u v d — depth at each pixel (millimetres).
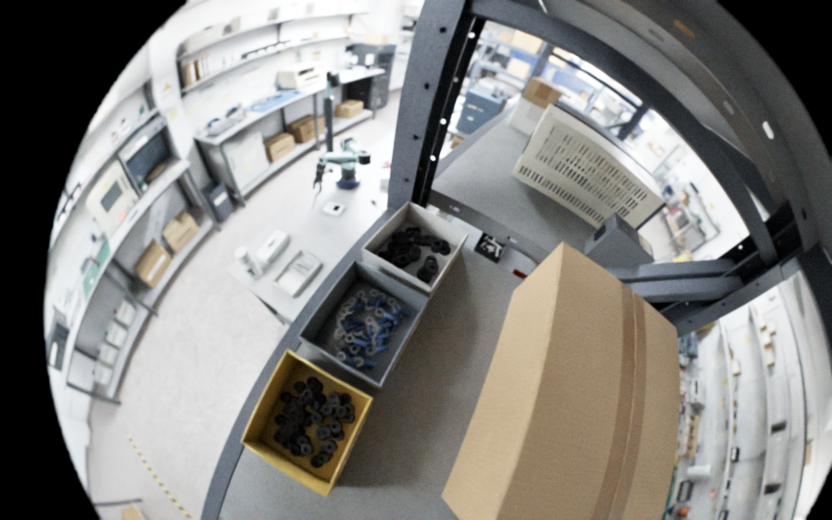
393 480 237
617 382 211
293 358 242
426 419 278
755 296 180
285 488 194
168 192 1141
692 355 1360
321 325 279
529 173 575
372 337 297
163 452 786
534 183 538
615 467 172
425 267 346
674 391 236
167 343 1155
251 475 184
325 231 1154
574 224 536
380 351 285
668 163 6187
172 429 924
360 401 262
